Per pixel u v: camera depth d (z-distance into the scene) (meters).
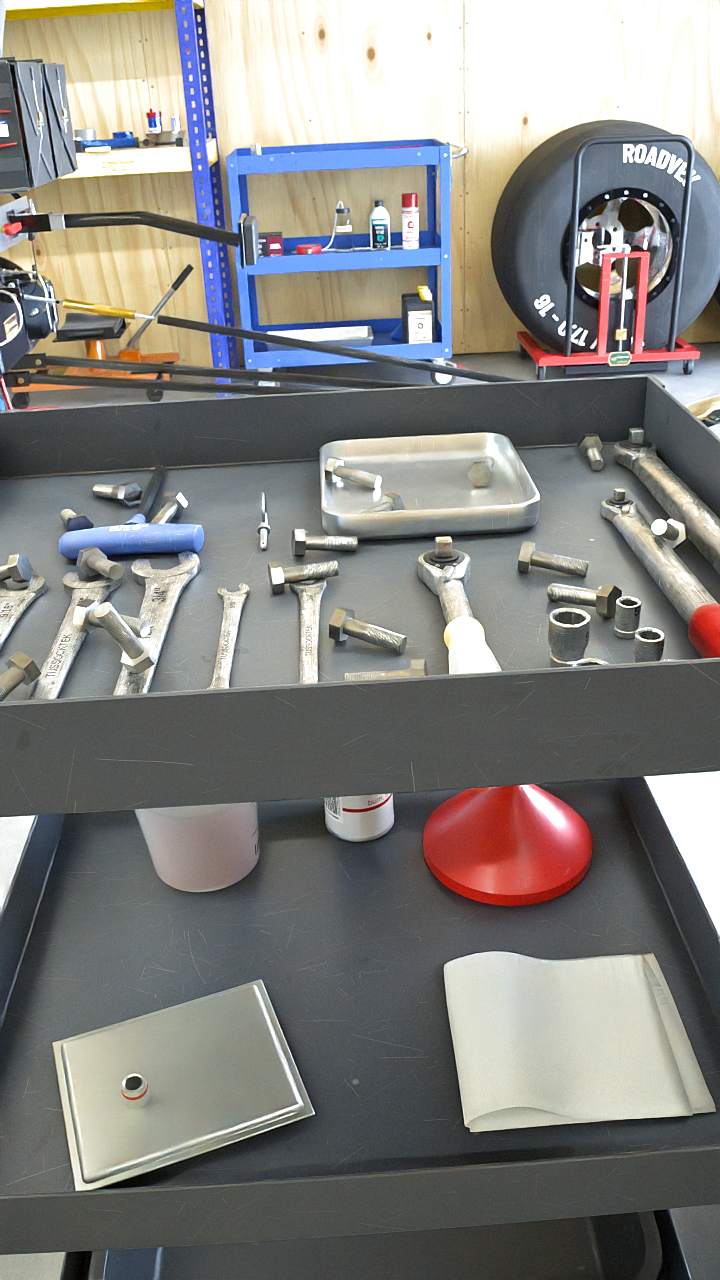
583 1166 0.605
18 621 0.623
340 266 3.707
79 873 0.927
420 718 0.447
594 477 0.796
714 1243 1.065
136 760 0.450
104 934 0.859
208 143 3.617
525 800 0.886
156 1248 0.951
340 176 4.044
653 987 0.781
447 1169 0.601
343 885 0.901
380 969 0.814
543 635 0.581
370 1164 0.666
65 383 2.461
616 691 0.445
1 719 0.437
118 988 0.807
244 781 0.458
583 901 0.870
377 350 3.859
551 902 0.871
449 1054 0.740
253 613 0.619
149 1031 0.751
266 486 0.808
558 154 3.657
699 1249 1.061
